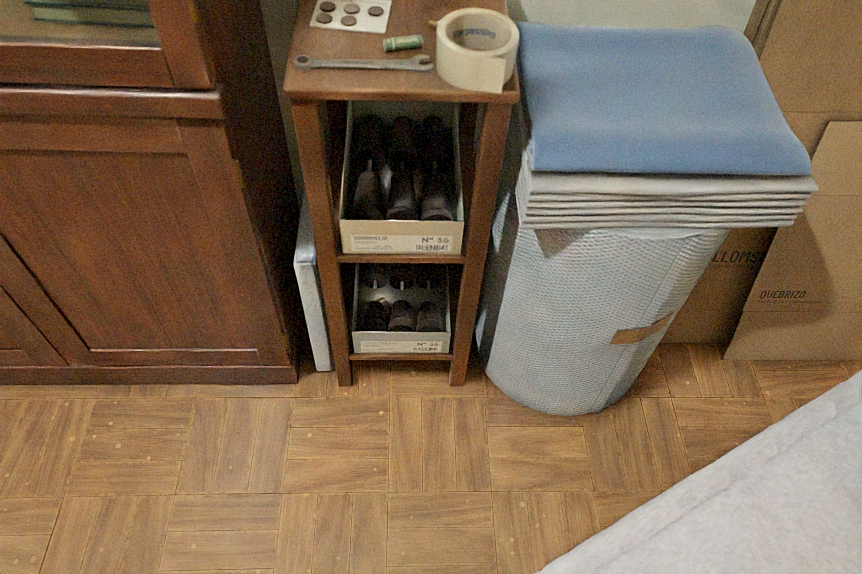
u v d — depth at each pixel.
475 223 1.009
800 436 0.946
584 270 1.027
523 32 1.017
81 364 1.354
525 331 1.235
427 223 1.025
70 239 1.043
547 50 1.002
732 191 0.896
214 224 1.011
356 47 0.847
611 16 1.120
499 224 1.150
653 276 1.018
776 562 0.838
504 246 1.150
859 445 0.937
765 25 1.064
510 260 1.147
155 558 1.227
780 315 1.444
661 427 1.422
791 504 0.885
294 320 1.416
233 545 1.245
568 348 1.208
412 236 1.050
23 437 1.353
